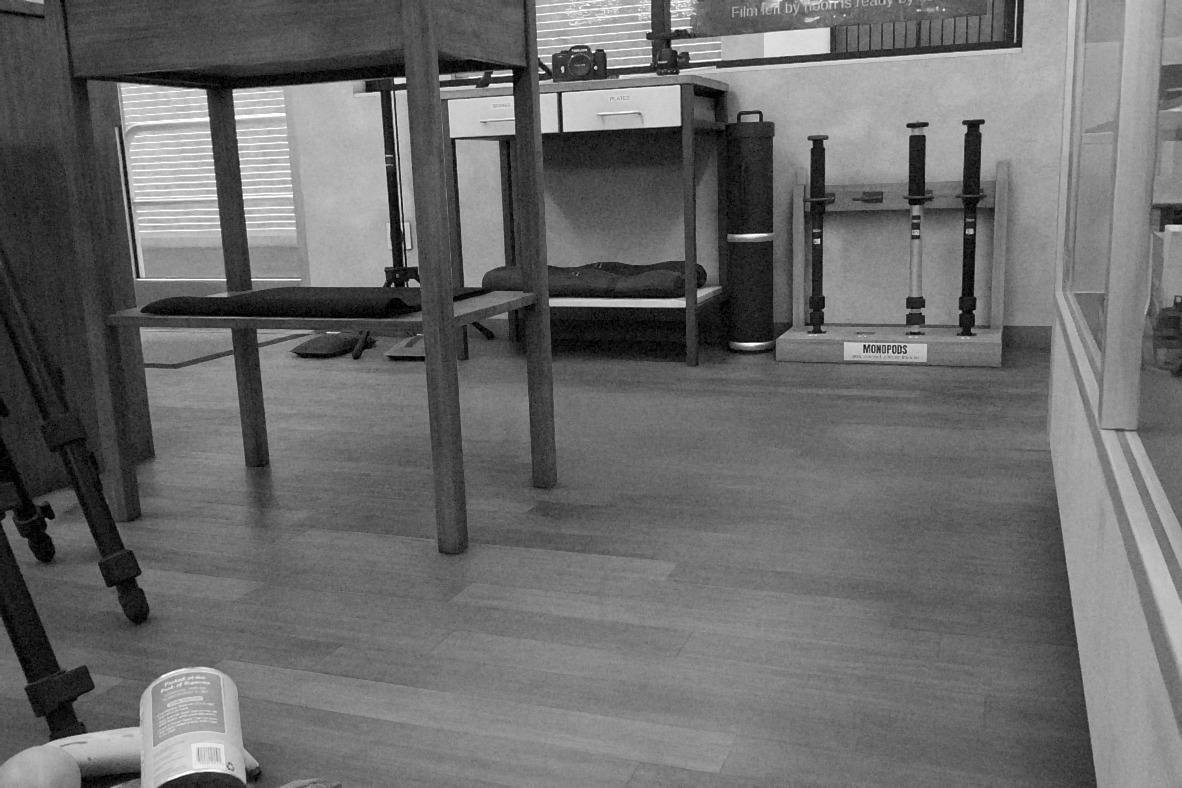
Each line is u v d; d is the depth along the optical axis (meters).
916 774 0.902
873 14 2.945
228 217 1.866
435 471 1.450
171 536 1.586
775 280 3.069
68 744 0.920
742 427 2.121
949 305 2.920
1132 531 0.582
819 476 1.770
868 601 1.260
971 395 2.331
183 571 1.440
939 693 1.037
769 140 2.849
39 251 1.808
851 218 2.963
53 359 1.843
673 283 2.807
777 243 3.046
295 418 2.349
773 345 2.971
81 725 0.959
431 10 1.341
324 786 0.870
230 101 1.843
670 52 2.751
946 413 2.175
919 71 2.828
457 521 1.458
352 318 1.462
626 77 2.988
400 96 3.356
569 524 1.575
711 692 1.055
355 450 2.051
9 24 1.738
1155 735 0.501
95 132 1.909
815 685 1.062
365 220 3.487
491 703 1.049
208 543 1.549
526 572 1.391
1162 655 0.463
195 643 1.212
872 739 0.959
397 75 1.706
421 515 1.642
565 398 2.454
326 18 1.377
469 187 3.337
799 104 2.949
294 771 0.941
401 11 1.334
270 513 1.679
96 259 1.584
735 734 0.976
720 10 3.083
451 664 1.137
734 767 0.922
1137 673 0.570
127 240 1.988
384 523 1.610
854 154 2.926
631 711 1.024
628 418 2.233
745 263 2.897
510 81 3.301
